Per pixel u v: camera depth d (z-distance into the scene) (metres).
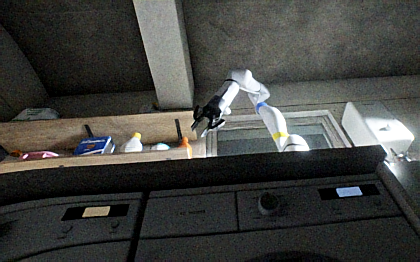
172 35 1.554
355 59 2.080
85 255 0.512
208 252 0.511
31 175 0.614
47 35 1.776
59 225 0.562
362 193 0.608
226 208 0.587
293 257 0.457
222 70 2.047
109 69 1.970
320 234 0.534
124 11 1.724
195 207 0.591
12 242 0.548
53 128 1.461
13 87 1.739
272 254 0.468
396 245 0.512
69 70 1.947
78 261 0.505
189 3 1.726
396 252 0.503
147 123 1.491
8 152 1.540
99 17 1.733
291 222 0.555
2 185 0.601
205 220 0.564
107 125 1.477
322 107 1.856
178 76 1.724
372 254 0.498
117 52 1.893
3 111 1.666
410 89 2.026
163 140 1.580
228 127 1.772
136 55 1.919
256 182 0.670
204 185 0.661
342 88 2.062
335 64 2.094
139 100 1.994
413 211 0.543
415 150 1.481
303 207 0.584
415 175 0.626
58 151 1.551
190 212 0.581
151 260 0.500
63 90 2.046
